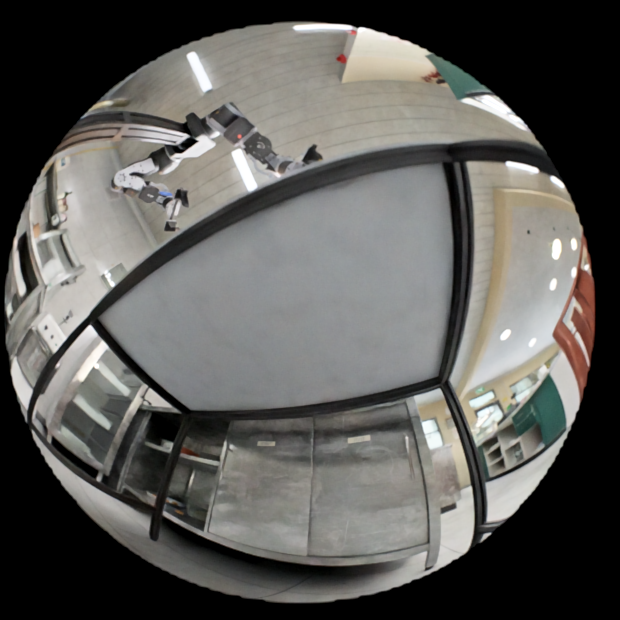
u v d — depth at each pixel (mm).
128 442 888
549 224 1358
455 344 427
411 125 1355
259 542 367
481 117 864
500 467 1431
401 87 1020
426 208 283
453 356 465
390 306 414
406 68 618
